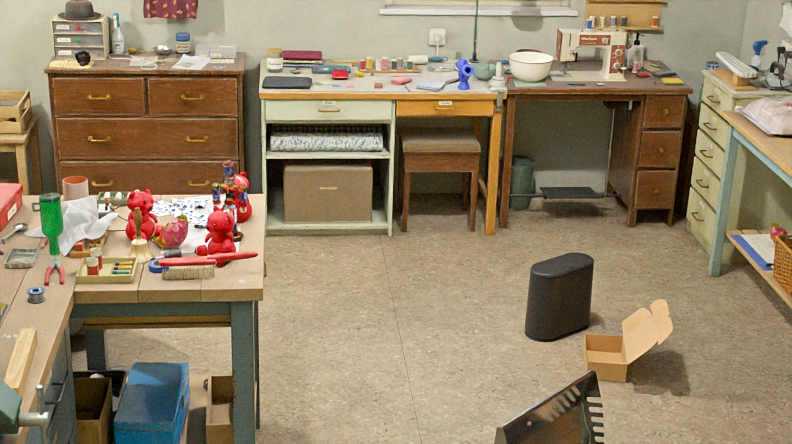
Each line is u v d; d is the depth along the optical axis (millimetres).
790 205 5740
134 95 5866
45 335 3092
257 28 6179
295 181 5901
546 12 6270
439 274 5621
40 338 3076
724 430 4421
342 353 4877
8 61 6125
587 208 6472
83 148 5944
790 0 5838
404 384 4659
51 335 3093
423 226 6165
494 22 6284
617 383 4718
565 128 6546
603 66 6106
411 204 6450
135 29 6123
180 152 5998
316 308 5251
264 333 5019
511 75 6061
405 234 6059
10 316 3185
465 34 6294
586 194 6245
